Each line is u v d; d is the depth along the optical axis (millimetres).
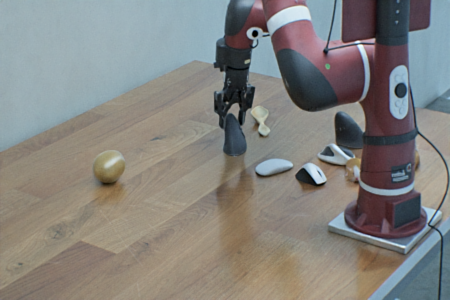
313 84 2310
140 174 2797
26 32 3047
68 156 2925
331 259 2335
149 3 3526
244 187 2703
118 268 2321
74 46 3236
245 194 2663
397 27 2294
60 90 3213
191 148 2957
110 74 3409
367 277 2256
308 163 2731
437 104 5860
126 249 2403
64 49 3199
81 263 2347
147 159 2891
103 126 3134
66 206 2624
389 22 2292
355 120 3127
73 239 2456
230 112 3217
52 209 2610
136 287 2242
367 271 2280
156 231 2484
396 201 2382
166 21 3624
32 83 3103
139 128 3111
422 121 3105
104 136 3059
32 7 3051
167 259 2354
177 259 2353
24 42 3046
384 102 2347
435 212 2413
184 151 2937
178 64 3727
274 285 2235
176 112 3229
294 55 2325
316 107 2339
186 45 3751
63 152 2953
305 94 2319
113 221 2539
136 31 3490
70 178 2784
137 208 2603
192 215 2559
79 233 2484
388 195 2390
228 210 2580
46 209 2611
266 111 3136
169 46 3663
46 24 3113
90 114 3232
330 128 3072
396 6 2279
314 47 2331
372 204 2409
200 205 2610
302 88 2317
